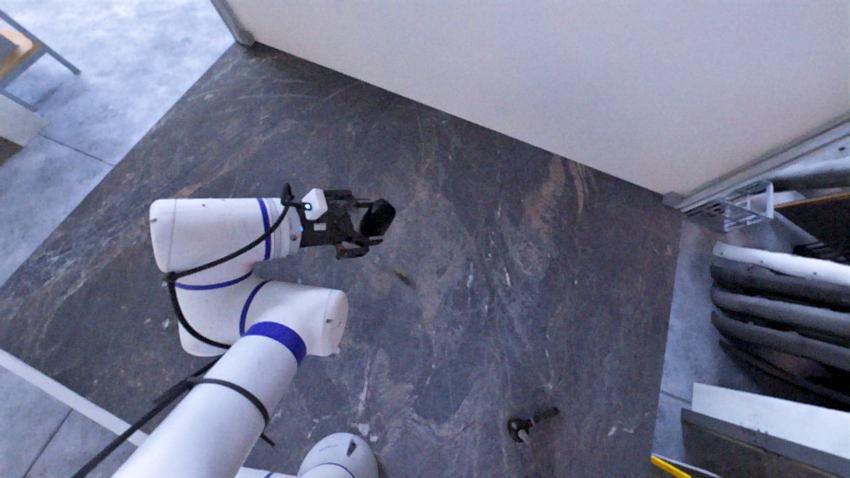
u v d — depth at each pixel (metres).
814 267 1.251
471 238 0.899
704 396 1.451
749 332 1.390
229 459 0.242
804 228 1.852
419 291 0.837
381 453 0.701
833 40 0.497
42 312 0.777
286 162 0.965
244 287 0.402
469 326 0.810
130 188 0.911
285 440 0.702
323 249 0.868
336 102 1.059
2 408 1.368
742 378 1.550
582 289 0.859
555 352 0.796
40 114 1.941
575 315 0.832
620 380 0.778
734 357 1.585
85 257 0.832
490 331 0.808
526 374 0.774
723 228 1.796
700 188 0.880
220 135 0.991
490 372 0.772
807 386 1.171
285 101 1.051
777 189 1.682
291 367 0.338
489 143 1.024
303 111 1.039
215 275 0.372
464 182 0.966
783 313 1.290
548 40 0.695
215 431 0.243
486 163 0.995
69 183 1.778
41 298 0.789
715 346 1.601
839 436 0.973
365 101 1.066
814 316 1.177
